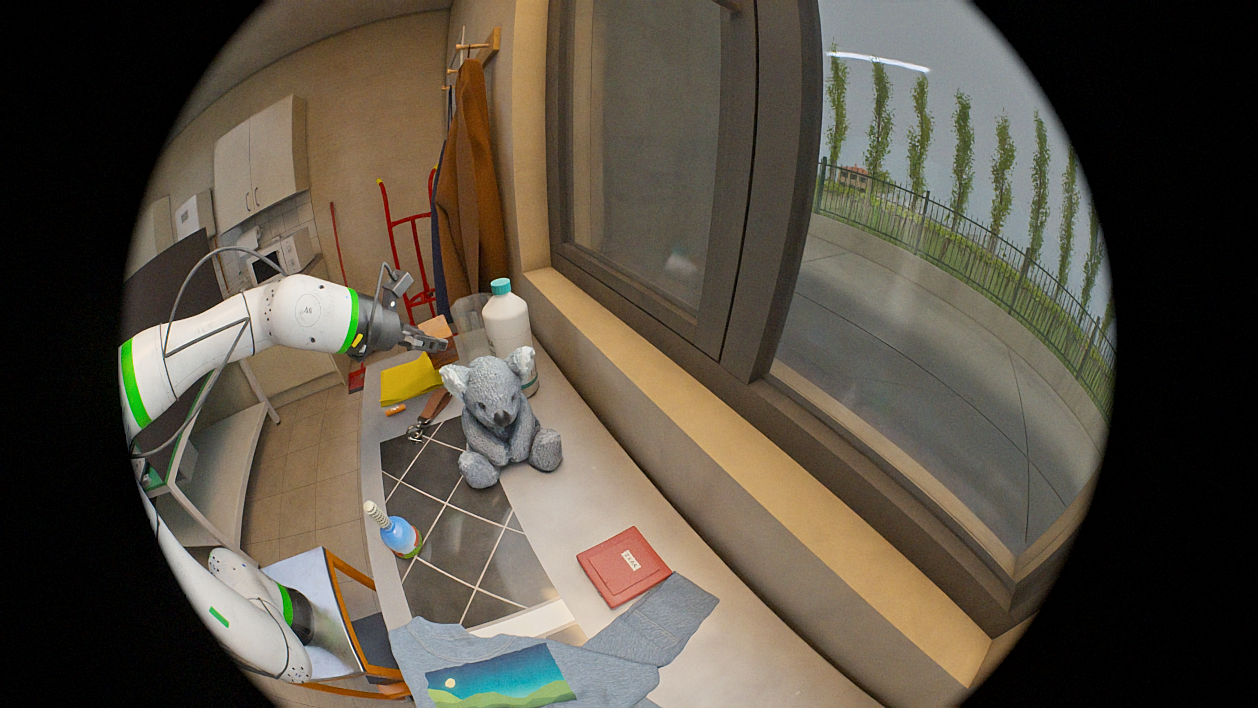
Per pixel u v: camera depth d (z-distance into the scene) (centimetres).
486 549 37.5
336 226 170.1
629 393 48.6
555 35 45.8
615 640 27.7
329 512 102.1
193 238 44.6
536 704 17.8
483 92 64.2
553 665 23.0
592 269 64.5
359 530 100.2
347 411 162.1
